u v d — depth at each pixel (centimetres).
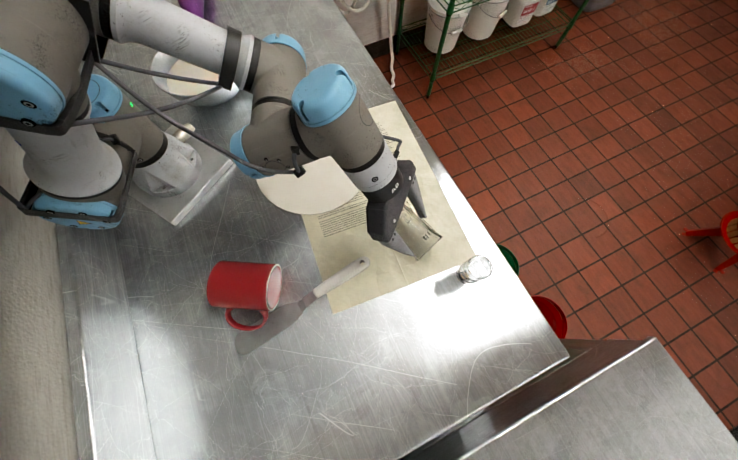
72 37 23.7
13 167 44.7
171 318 51.1
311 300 50.6
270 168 32.3
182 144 56.5
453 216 57.9
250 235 56.6
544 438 44.7
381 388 47.1
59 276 44.3
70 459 35.4
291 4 81.1
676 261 146.0
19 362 34.7
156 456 43.9
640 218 154.5
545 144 171.5
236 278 45.5
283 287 53.0
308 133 28.4
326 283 50.5
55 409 36.1
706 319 136.1
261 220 57.7
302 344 49.5
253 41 32.3
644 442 44.4
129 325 49.8
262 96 32.1
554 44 201.3
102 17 26.1
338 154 30.3
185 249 55.6
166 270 54.1
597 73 191.6
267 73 33.1
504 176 163.8
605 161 167.2
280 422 45.5
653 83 188.4
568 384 49.3
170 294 52.6
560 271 144.4
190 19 29.5
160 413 45.9
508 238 150.6
